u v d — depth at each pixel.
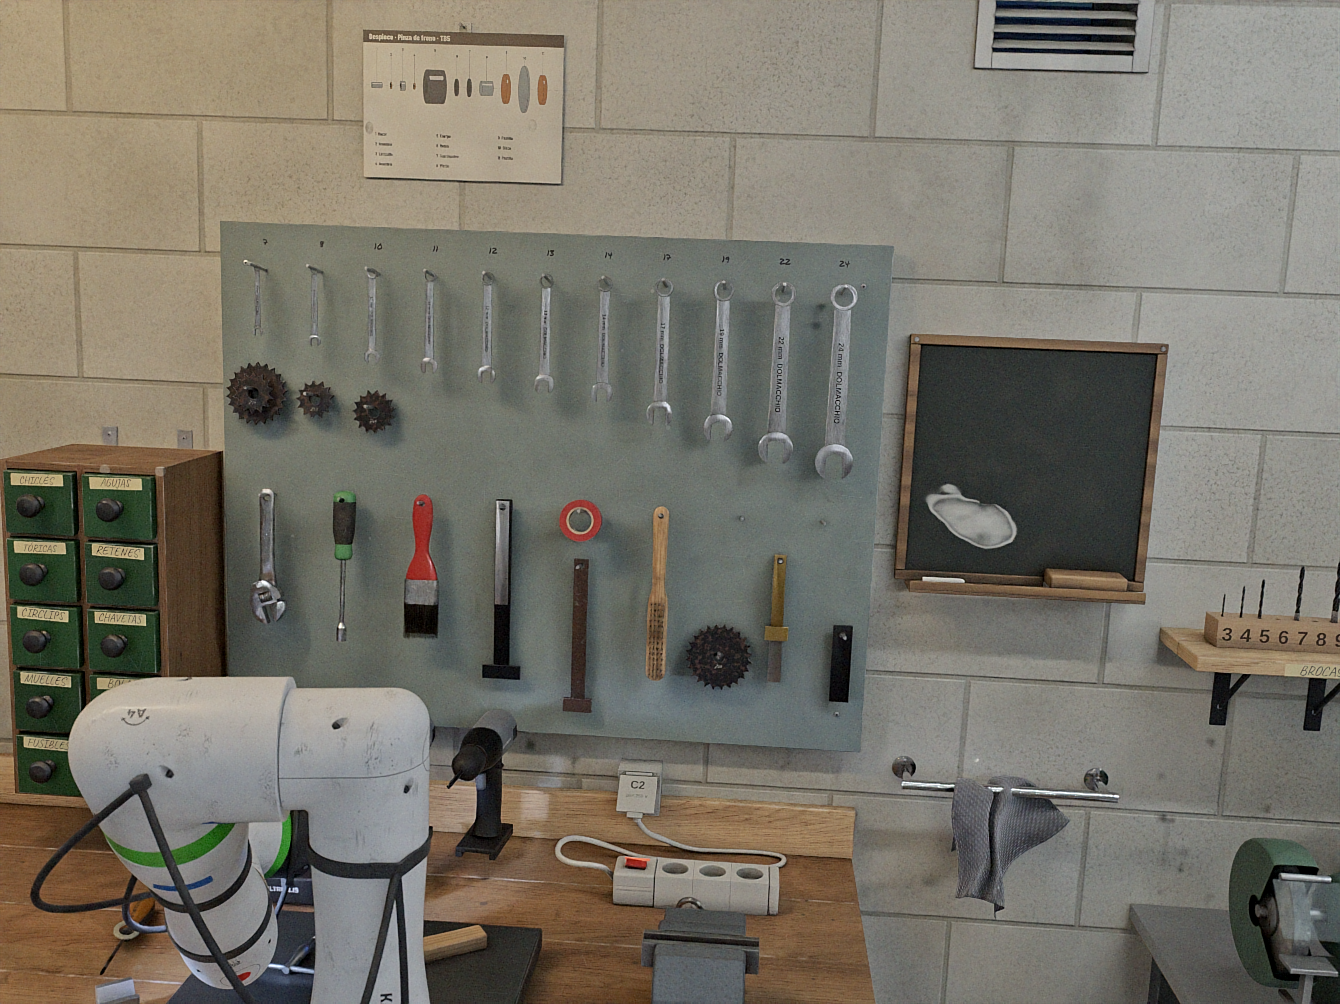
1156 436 1.804
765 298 1.800
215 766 1.008
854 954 1.659
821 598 1.865
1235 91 1.739
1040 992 1.974
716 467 1.844
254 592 1.878
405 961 1.058
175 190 1.863
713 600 1.877
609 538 1.873
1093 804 1.919
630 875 1.756
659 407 1.799
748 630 1.881
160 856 1.081
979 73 1.759
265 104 1.834
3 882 1.765
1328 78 1.728
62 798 2.014
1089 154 1.766
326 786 1.035
